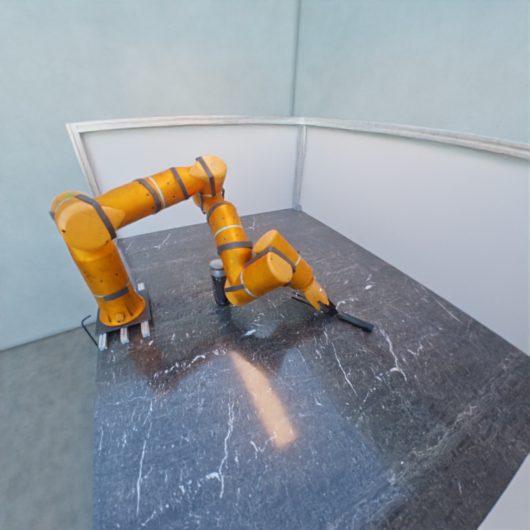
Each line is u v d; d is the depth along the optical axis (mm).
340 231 1403
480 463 455
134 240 1283
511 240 672
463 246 812
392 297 930
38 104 1008
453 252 851
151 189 599
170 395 588
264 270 605
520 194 620
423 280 996
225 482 441
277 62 1443
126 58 1086
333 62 1238
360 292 953
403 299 921
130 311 764
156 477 440
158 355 686
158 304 867
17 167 1097
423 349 721
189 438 507
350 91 1210
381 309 872
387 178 1024
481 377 633
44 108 1030
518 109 657
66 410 1254
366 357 697
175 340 734
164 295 910
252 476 452
